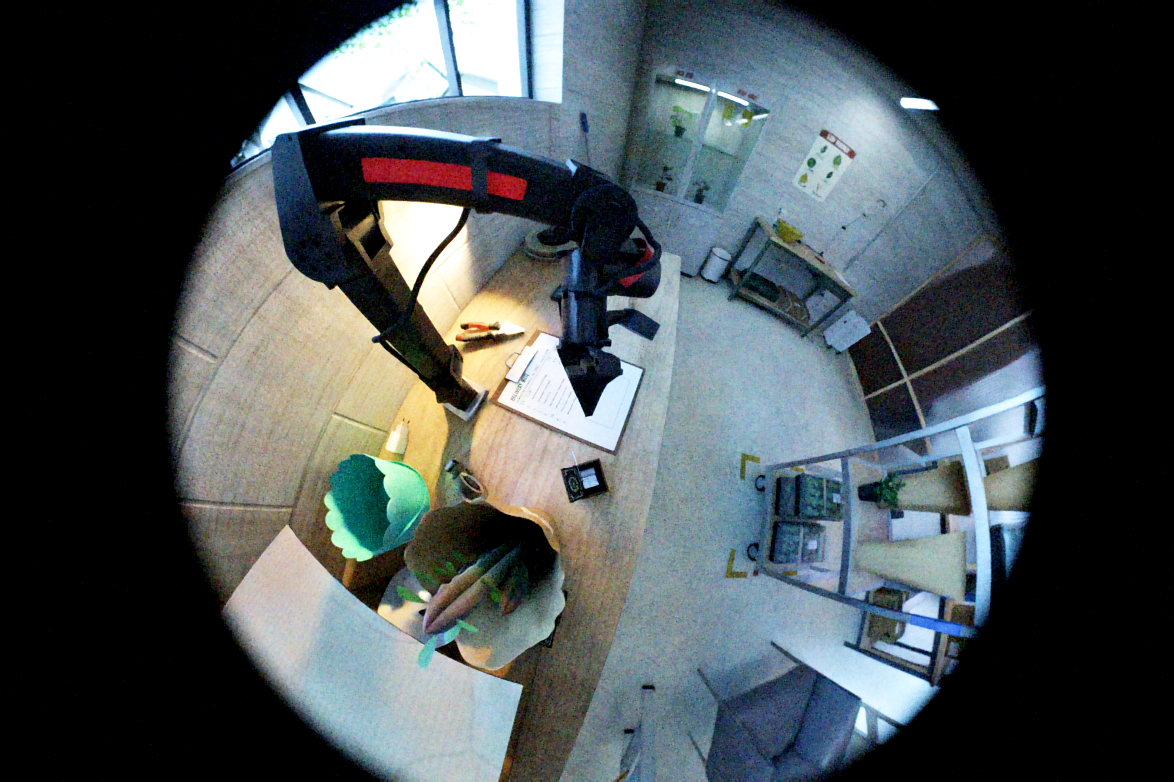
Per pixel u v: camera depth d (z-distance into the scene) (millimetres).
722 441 1361
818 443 1446
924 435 302
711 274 2025
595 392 256
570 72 307
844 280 1281
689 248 1729
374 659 56
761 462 1325
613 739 458
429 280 373
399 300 159
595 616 283
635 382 477
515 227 595
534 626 139
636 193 1382
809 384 1717
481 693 71
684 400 1456
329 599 69
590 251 163
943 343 752
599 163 969
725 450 1337
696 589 959
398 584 211
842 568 448
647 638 819
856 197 795
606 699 616
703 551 1060
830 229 1184
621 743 441
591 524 356
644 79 679
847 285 1238
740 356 1705
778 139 776
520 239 656
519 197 113
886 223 773
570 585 305
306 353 159
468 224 404
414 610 193
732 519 1149
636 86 742
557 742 138
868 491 515
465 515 200
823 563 1009
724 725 333
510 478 372
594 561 328
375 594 182
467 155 74
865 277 1329
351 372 252
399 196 76
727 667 711
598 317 222
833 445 1459
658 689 656
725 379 1576
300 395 160
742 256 1931
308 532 160
